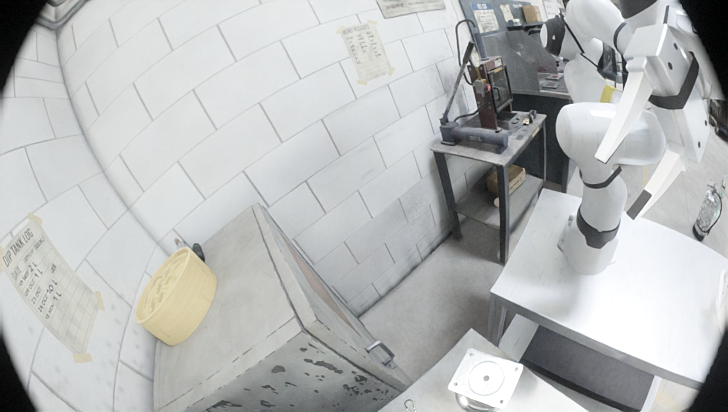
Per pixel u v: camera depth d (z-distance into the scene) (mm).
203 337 382
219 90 735
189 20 539
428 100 1266
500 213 1164
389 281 1600
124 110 531
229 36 663
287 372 337
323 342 359
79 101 363
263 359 303
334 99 997
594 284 360
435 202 1578
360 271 1425
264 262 501
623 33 132
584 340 310
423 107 1265
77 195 348
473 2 1145
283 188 1019
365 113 1100
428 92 1247
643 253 302
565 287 403
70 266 242
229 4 595
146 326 341
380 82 1078
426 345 1230
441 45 1177
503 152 1017
